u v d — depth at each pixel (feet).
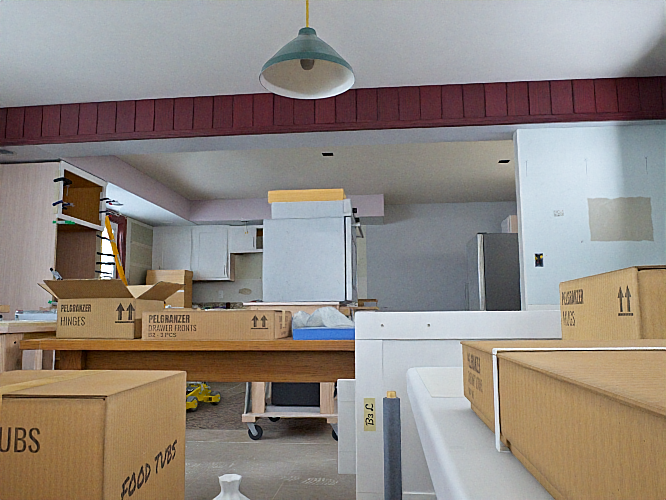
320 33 10.275
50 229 14.730
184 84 12.481
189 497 8.345
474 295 21.518
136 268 24.330
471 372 1.580
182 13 9.536
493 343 1.562
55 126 13.437
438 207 25.905
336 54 6.866
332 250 12.588
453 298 25.336
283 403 12.505
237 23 9.892
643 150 12.445
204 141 13.548
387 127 12.539
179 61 11.347
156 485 2.773
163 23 9.854
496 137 13.391
